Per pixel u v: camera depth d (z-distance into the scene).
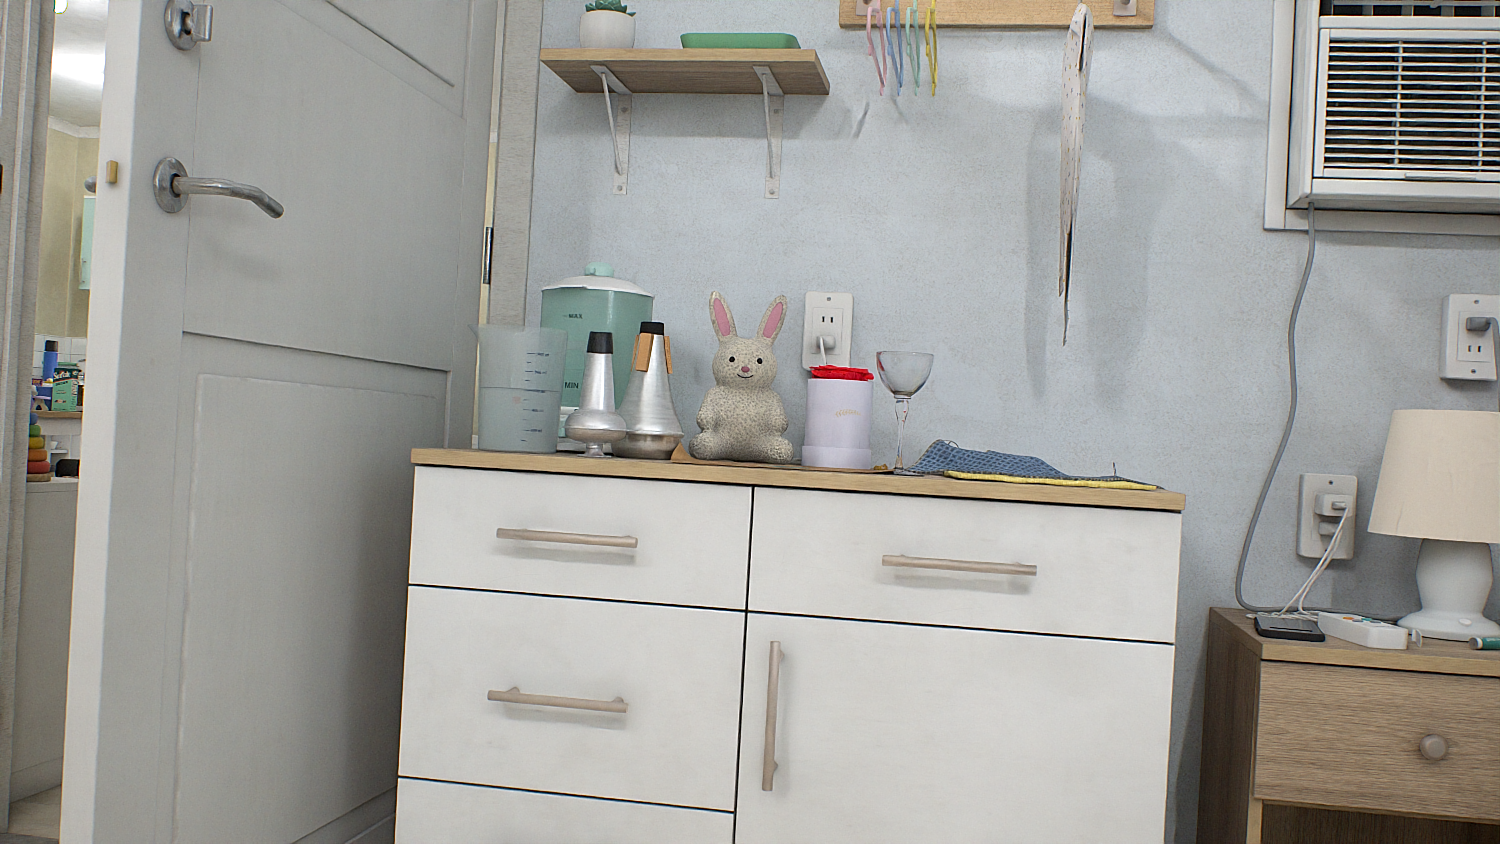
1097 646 1.498
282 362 1.564
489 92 2.130
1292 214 1.921
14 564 2.404
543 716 1.609
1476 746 1.528
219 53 1.391
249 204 1.464
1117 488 1.561
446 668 1.632
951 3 2.008
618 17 1.974
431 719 1.634
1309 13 1.838
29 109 2.361
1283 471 1.931
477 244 2.115
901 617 1.537
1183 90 1.964
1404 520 1.685
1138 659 1.490
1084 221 1.986
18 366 2.388
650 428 1.743
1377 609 1.905
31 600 2.623
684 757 1.578
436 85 1.946
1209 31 1.959
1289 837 1.905
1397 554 1.902
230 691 1.481
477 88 2.080
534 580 1.614
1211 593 1.945
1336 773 1.554
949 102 2.024
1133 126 1.976
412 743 1.638
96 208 1.264
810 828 1.551
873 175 2.042
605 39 1.972
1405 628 1.723
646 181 2.104
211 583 1.433
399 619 1.908
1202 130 1.958
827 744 1.549
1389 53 1.808
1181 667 1.951
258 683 1.538
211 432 1.418
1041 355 1.994
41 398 5.295
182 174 1.328
